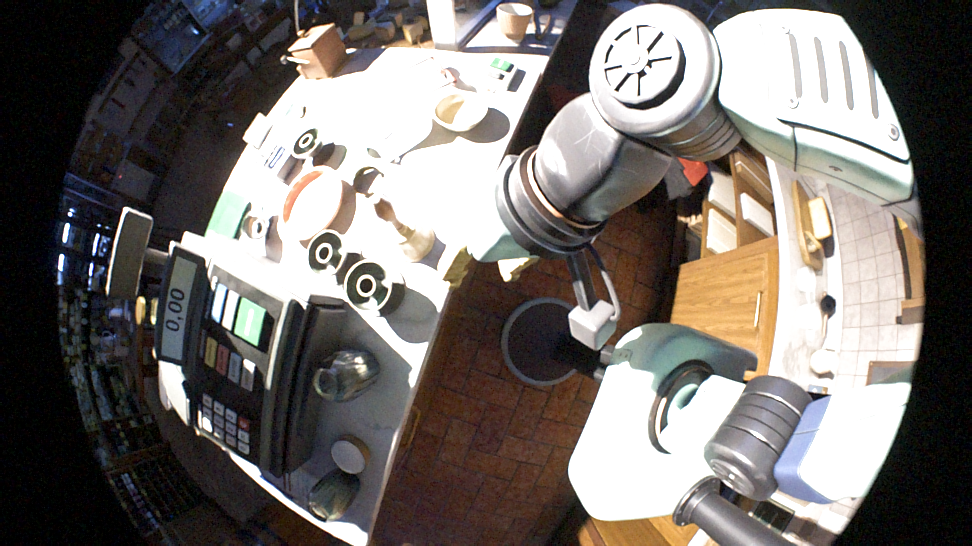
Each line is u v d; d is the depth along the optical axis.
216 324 0.223
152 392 1.002
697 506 0.156
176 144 1.583
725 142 0.058
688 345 0.212
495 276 1.339
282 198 0.426
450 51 0.524
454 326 0.926
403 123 0.444
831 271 0.433
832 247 0.433
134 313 0.485
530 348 1.085
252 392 0.237
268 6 0.869
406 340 0.388
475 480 1.148
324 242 0.377
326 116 0.462
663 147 0.070
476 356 1.271
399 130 0.447
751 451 0.080
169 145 1.476
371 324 0.391
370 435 0.358
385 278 0.376
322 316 0.309
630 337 0.265
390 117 0.439
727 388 0.166
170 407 0.237
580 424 1.214
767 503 0.259
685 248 1.261
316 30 0.366
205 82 1.467
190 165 1.488
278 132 0.458
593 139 0.081
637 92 0.054
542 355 1.081
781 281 0.476
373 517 0.325
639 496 0.183
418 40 0.568
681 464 0.188
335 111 0.463
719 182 1.029
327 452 0.346
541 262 1.355
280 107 0.475
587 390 1.248
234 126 1.269
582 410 1.228
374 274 0.379
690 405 0.191
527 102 0.475
